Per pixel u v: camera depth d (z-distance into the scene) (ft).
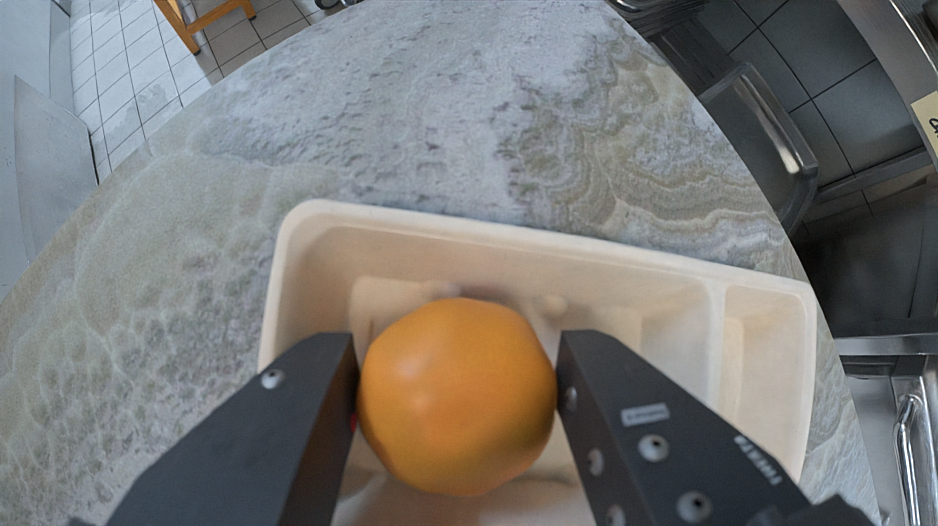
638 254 0.350
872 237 1.328
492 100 0.497
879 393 0.798
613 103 0.534
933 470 0.563
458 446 0.251
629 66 0.559
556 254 0.346
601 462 0.216
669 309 0.428
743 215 0.545
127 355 0.349
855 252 1.396
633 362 0.276
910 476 0.566
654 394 0.237
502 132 0.490
